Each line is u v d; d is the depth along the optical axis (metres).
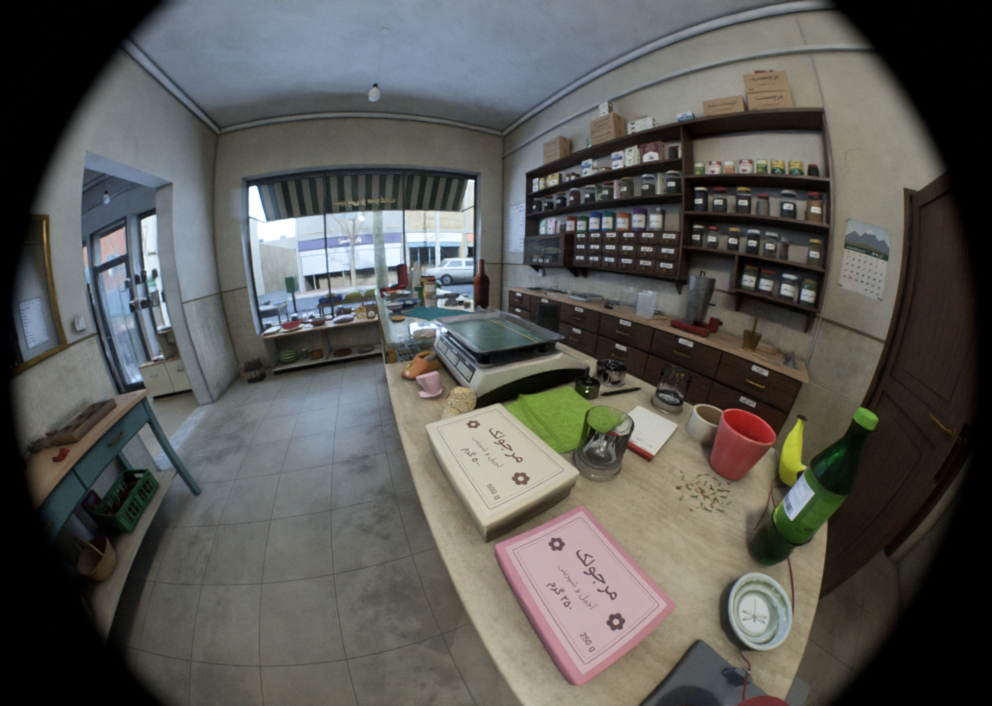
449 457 0.321
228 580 0.475
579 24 0.891
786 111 0.403
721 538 0.200
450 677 0.418
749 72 0.488
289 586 0.598
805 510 0.109
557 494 0.283
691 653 0.086
